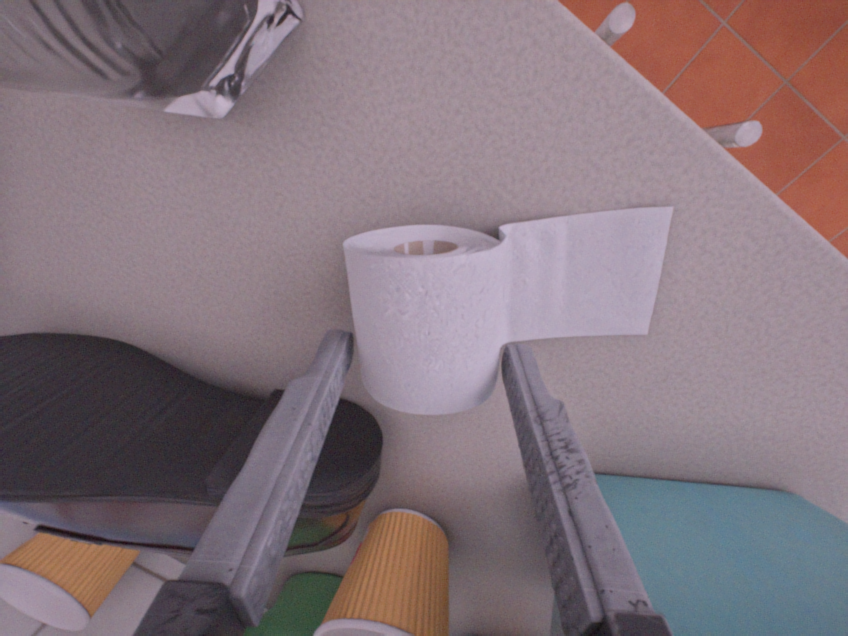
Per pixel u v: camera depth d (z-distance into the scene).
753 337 0.163
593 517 0.084
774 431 0.182
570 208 0.152
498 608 0.305
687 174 0.139
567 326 0.176
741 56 0.770
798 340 0.160
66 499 0.159
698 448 0.195
